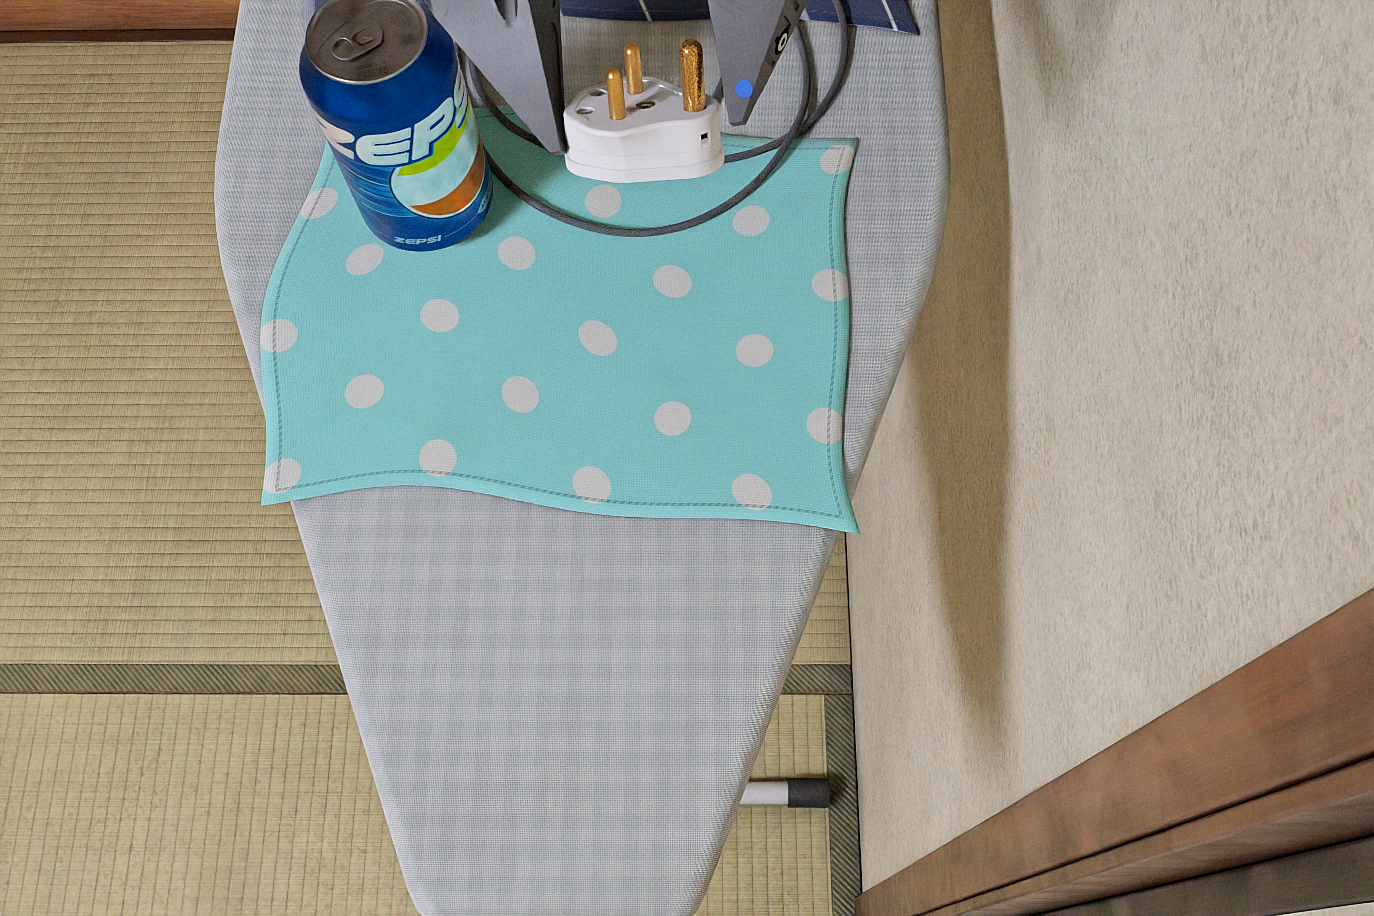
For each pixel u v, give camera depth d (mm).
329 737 1336
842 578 1396
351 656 556
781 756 1327
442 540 574
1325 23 341
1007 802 691
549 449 588
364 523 577
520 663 554
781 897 1277
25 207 1571
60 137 1608
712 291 618
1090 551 547
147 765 1326
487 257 625
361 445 589
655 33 675
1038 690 629
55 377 1487
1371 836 387
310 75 527
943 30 862
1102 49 528
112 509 1428
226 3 1622
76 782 1320
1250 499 389
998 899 685
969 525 786
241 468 1445
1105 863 507
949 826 847
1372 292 318
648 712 546
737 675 552
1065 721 583
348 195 638
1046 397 615
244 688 1354
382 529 576
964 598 801
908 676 1008
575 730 543
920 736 955
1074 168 568
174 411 1471
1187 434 439
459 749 541
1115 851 495
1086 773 525
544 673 552
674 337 609
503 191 639
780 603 563
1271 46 373
